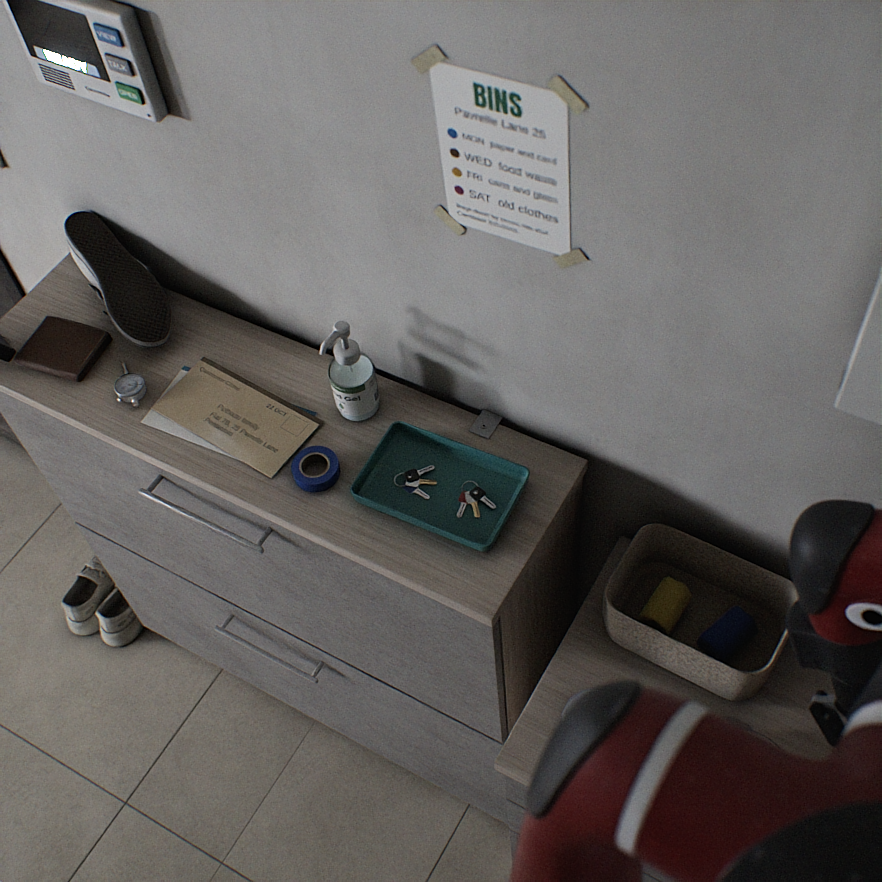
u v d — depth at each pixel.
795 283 1.053
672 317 1.178
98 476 1.738
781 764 0.665
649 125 1.000
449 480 1.446
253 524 1.541
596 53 0.970
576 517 1.551
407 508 1.426
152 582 2.060
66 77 1.378
